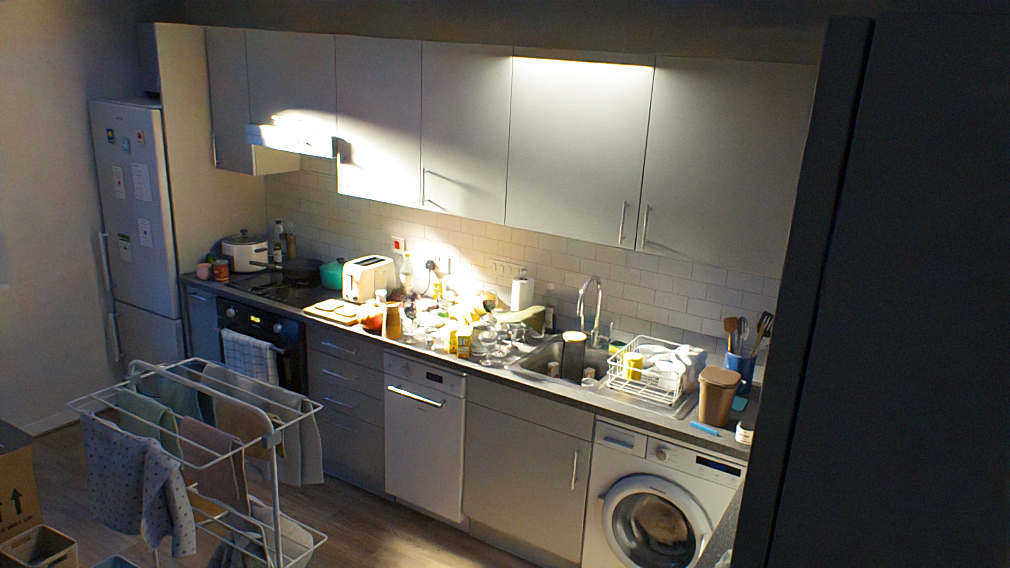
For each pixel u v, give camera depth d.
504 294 3.555
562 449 2.902
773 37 2.670
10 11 3.422
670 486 2.671
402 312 3.438
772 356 0.360
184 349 3.991
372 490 3.641
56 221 3.801
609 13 2.951
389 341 3.176
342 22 3.639
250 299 3.574
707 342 3.091
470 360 3.039
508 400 2.976
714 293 3.020
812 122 0.324
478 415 3.078
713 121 2.526
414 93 3.125
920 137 0.303
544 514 3.034
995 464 0.320
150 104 3.731
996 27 0.281
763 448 0.374
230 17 4.017
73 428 4.037
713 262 2.654
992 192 0.295
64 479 3.581
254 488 3.615
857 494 0.354
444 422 3.167
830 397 0.349
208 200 3.896
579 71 2.726
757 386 2.979
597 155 2.775
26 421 3.880
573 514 2.958
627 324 3.259
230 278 3.850
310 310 3.413
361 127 3.320
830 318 0.339
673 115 2.591
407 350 3.133
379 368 3.303
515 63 2.850
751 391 2.929
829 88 0.317
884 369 0.333
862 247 0.325
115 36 3.867
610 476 2.829
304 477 2.114
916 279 0.317
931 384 0.325
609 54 2.651
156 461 1.711
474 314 3.395
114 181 3.842
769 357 0.361
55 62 3.638
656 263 3.115
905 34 0.296
